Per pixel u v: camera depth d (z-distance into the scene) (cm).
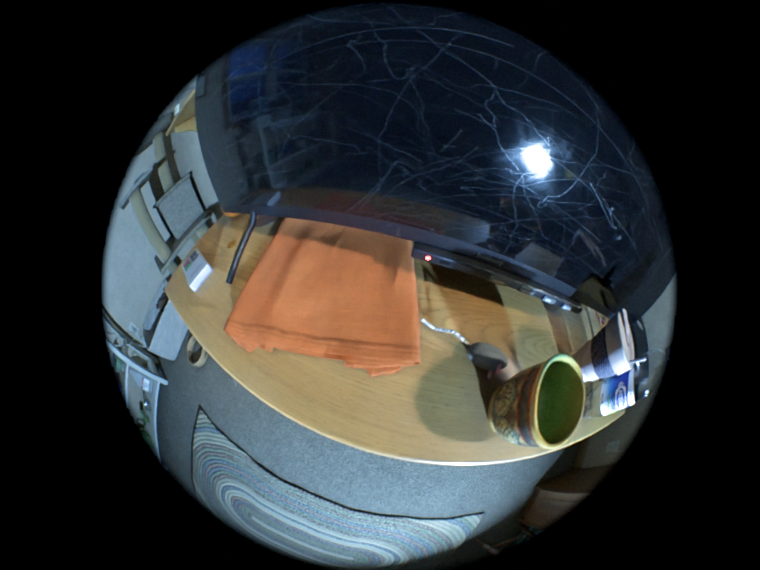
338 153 13.4
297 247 25.8
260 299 20.5
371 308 21.1
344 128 11.2
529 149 8.0
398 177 14.4
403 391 16.8
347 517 26.2
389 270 24.2
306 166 15.1
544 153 7.5
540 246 14.3
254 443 41.7
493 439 13.1
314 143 12.7
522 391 10.6
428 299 23.4
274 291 21.1
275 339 17.7
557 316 22.7
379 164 13.7
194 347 59.1
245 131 10.8
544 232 13.0
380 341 18.8
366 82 7.3
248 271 24.2
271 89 6.8
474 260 19.4
